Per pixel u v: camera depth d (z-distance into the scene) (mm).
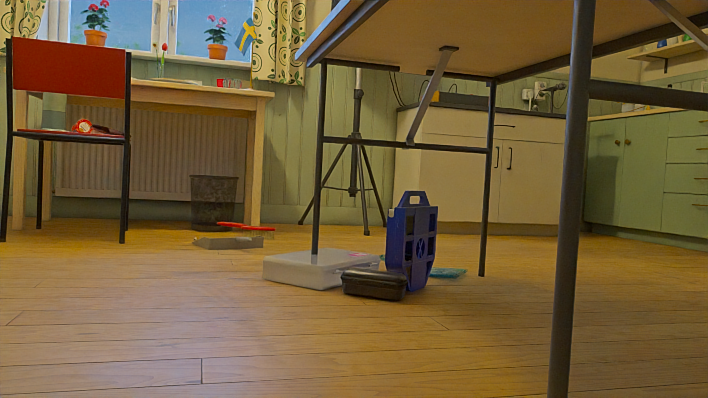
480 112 3344
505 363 1010
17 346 960
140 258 1919
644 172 3537
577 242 600
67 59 2166
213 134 3249
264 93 2720
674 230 3297
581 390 896
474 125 3337
